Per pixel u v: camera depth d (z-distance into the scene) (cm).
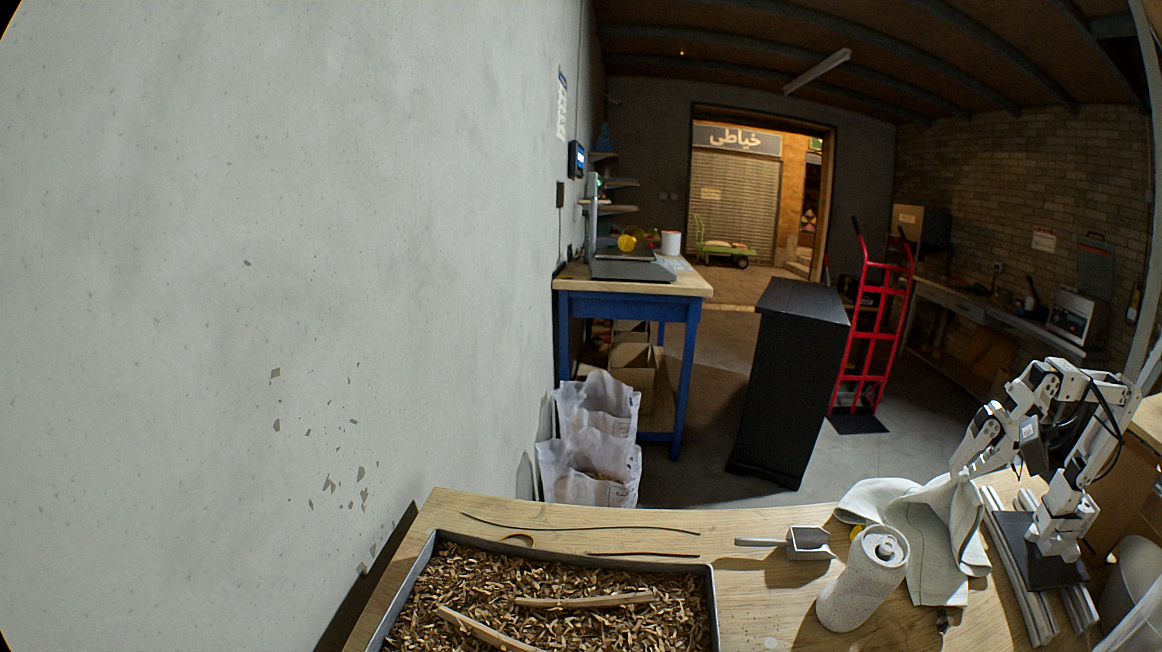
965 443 29.4
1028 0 47.9
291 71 18.8
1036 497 34.0
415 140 41.3
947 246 271.5
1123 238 76.1
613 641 26.2
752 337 343.2
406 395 45.5
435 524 40.4
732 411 218.5
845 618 25.7
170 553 10.2
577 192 200.7
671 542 40.4
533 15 79.3
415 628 25.0
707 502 147.7
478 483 72.3
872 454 170.9
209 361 16.4
